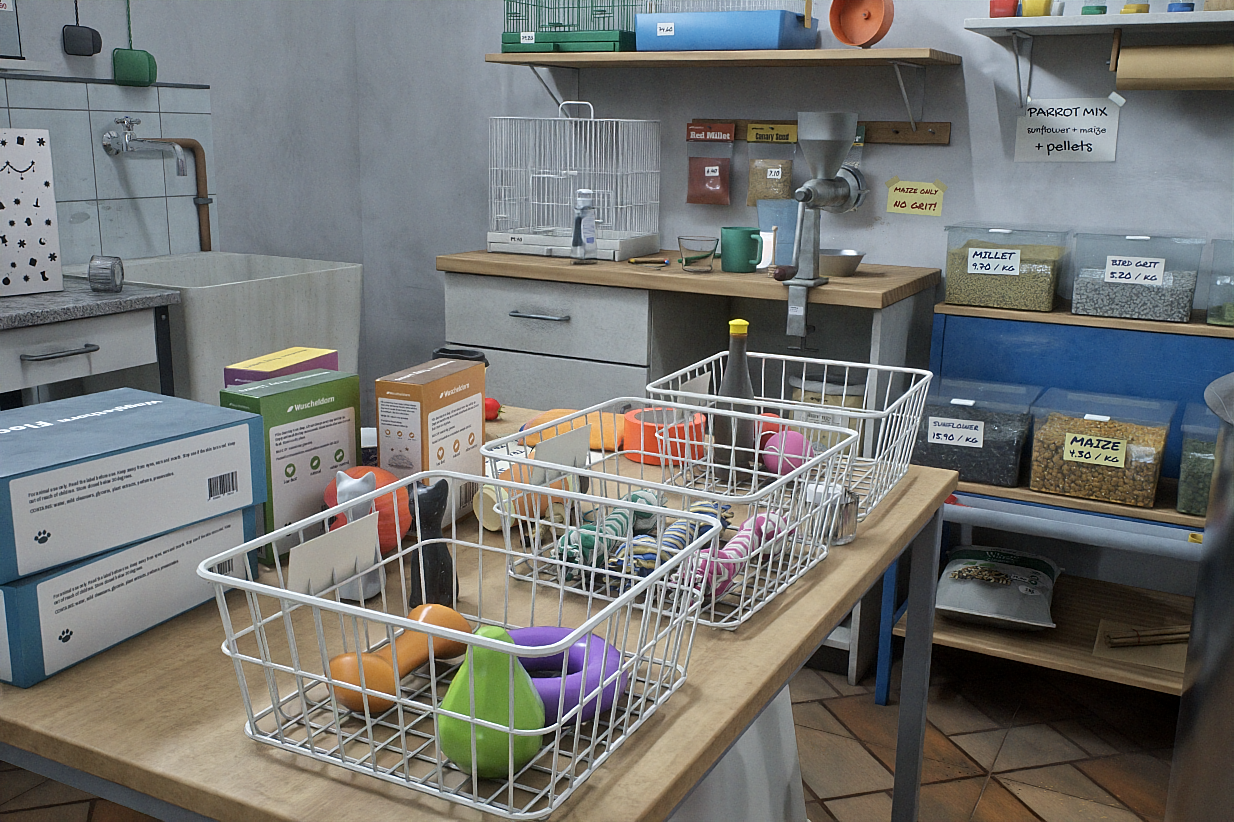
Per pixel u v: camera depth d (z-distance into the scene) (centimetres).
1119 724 251.2
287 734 83.3
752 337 309.2
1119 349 244.4
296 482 116.1
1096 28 245.4
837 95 288.5
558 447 118.4
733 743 92.9
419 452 119.1
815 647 109.8
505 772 76.4
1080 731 247.8
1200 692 144.2
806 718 250.4
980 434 234.5
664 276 262.1
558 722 70.4
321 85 340.5
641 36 278.6
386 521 112.3
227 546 107.0
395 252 359.6
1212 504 145.3
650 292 267.8
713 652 97.4
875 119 285.5
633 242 292.2
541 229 292.2
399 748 81.2
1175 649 244.6
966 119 275.9
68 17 267.8
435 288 355.4
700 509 118.4
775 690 95.1
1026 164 271.9
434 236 351.8
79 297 225.4
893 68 281.2
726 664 95.3
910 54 249.9
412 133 348.0
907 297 262.3
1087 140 265.0
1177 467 243.9
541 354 285.4
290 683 90.8
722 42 270.3
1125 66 241.4
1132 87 243.7
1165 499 229.5
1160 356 241.1
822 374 277.8
